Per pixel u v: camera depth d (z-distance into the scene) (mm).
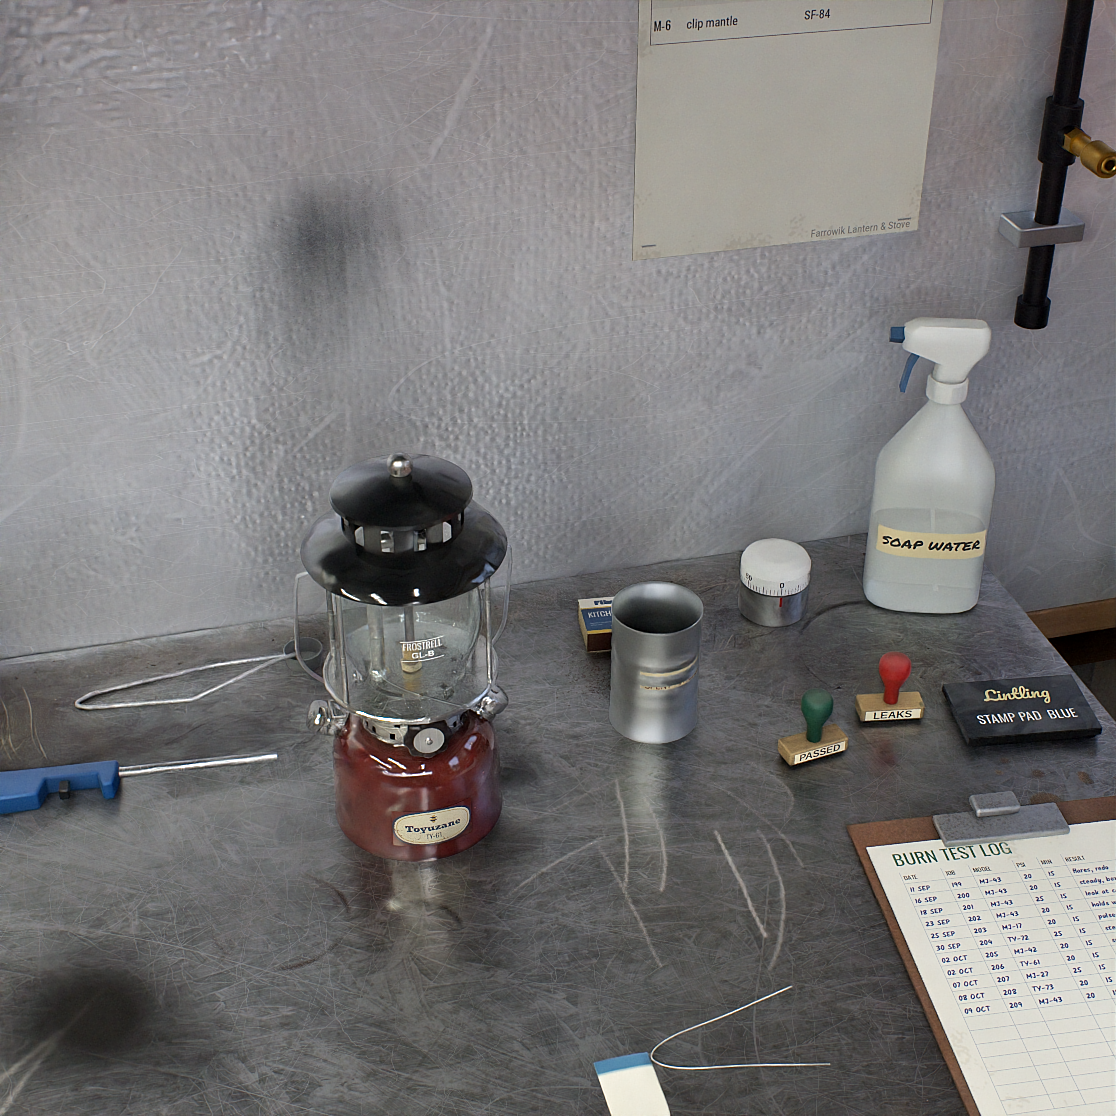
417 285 1476
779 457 1665
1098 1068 1181
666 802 1409
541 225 1476
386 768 1317
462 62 1385
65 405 1453
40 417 1453
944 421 1537
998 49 1497
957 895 1315
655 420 1608
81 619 1564
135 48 1315
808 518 1712
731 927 1296
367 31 1353
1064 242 1571
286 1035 1211
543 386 1559
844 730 1484
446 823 1339
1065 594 1853
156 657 1566
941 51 1485
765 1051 1200
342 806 1364
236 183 1390
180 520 1537
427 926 1296
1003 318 1646
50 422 1457
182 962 1266
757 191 1509
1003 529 1783
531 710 1505
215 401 1485
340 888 1328
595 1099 1167
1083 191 1594
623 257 1512
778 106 1472
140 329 1434
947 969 1254
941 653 1573
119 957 1270
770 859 1356
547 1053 1199
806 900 1319
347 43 1354
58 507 1500
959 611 1620
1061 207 1594
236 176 1387
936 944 1274
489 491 1603
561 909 1311
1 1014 1225
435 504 1222
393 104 1389
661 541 1682
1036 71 1518
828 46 1455
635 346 1561
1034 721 1475
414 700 1300
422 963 1266
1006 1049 1194
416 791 1318
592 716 1499
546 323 1526
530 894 1324
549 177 1455
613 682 1471
